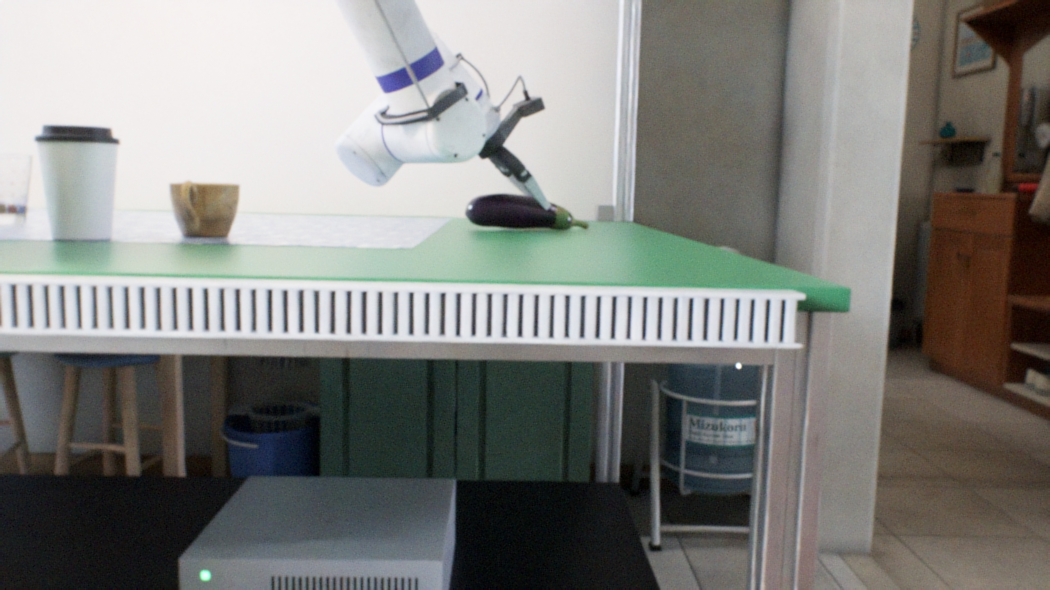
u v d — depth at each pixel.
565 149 2.008
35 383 2.652
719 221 2.605
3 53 1.948
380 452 2.281
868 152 2.137
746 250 2.616
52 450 2.679
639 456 2.556
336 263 0.850
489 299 0.710
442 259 0.921
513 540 1.702
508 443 2.281
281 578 1.297
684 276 0.805
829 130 2.142
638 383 2.665
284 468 2.329
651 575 1.563
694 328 0.715
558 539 1.712
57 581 1.486
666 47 2.540
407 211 2.016
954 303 4.357
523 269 0.835
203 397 2.661
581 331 0.715
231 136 1.984
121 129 1.976
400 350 0.750
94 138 1.040
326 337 0.706
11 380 2.504
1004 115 4.585
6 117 1.966
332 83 1.975
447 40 1.970
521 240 1.258
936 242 4.562
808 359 0.764
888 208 2.154
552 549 1.664
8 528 1.702
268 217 1.772
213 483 1.978
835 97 2.119
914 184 5.381
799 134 2.408
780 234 2.562
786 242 2.503
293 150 1.992
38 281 0.694
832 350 2.198
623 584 1.525
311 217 1.818
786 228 2.506
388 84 1.213
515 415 2.271
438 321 0.708
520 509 1.865
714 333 0.715
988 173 4.490
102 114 1.970
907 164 5.366
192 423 2.671
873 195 2.150
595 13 1.971
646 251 1.103
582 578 1.545
